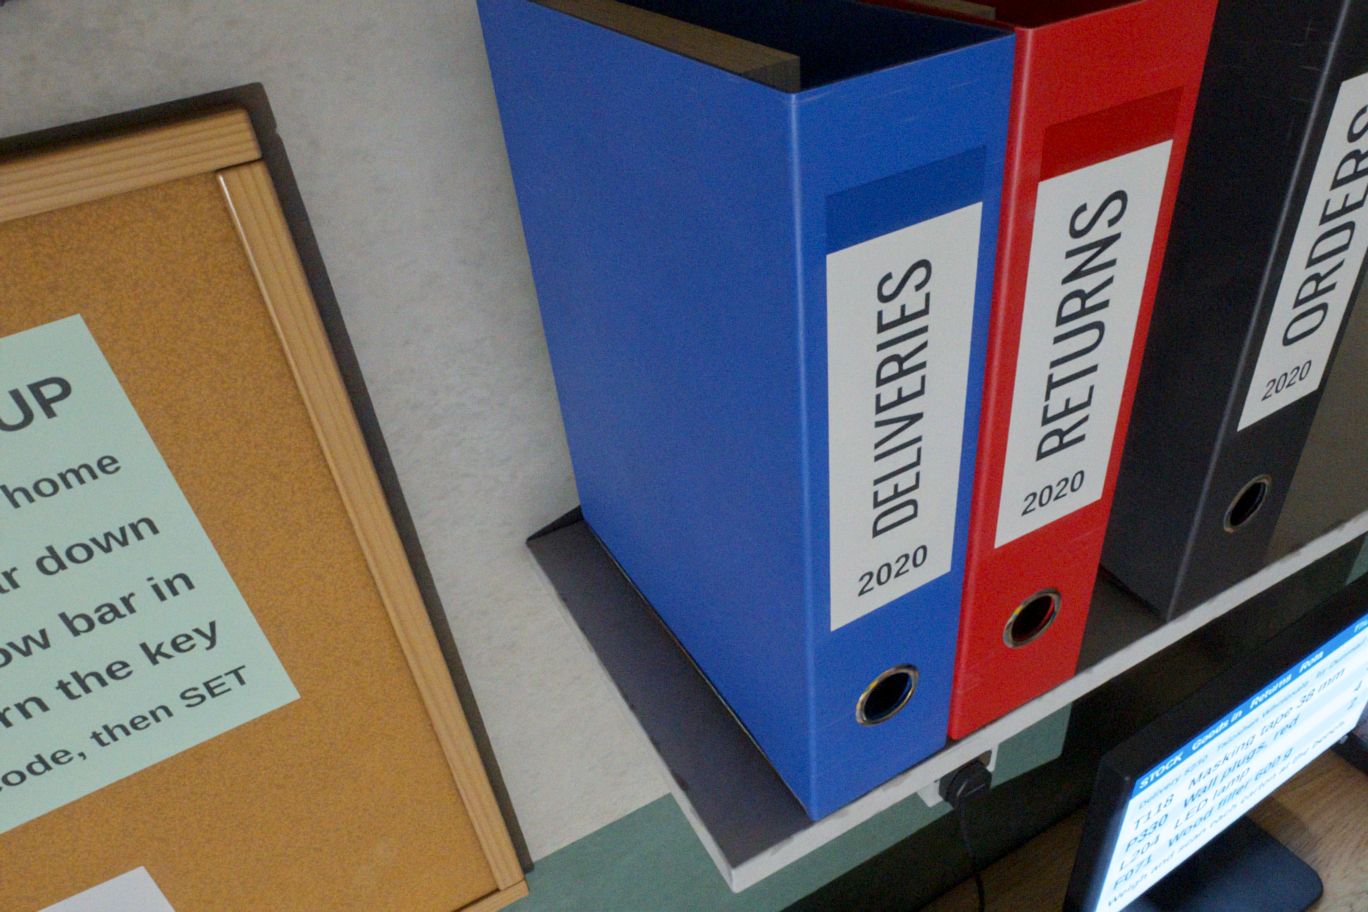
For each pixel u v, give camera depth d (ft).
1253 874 3.829
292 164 1.436
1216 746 3.063
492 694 2.183
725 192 0.951
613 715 2.416
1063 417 1.200
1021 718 1.551
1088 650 1.614
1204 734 2.939
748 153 0.885
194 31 1.296
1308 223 1.236
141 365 1.435
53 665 1.605
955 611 1.312
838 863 3.393
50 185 1.255
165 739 1.780
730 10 1.233
